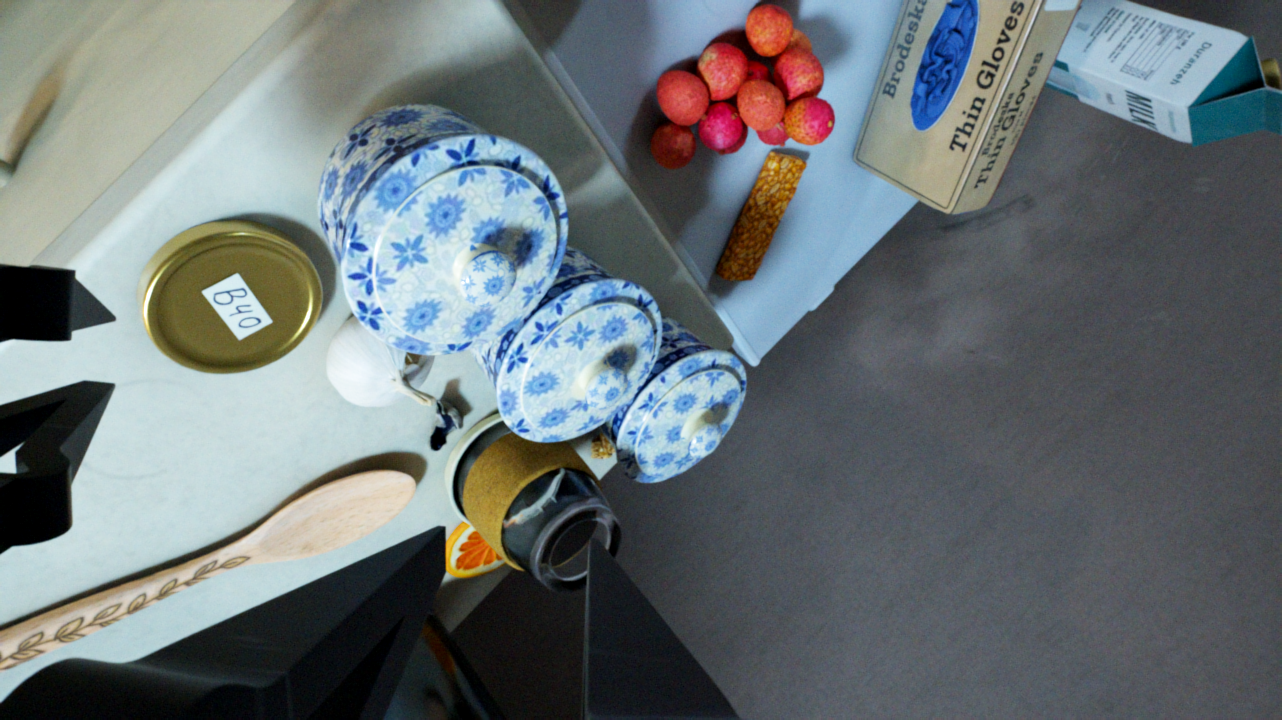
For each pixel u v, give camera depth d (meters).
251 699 0.099
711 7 0.598
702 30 0.605
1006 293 0.885
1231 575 0.698
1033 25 0.628
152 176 0.383
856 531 0.843
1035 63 0.656
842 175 0.797
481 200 0.371
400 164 0.349
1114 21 0.756
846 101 0.740
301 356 0.471
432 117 0.388
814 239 0.830
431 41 0.412
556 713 0.899
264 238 0.406
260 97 0.383
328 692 0.118
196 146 0.381
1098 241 0.868
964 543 0.795
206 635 0.113
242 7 0.433
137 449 0.446
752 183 0.729
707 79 0.601
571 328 0.453
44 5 0.565
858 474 0.868
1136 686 0.692
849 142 0.775
